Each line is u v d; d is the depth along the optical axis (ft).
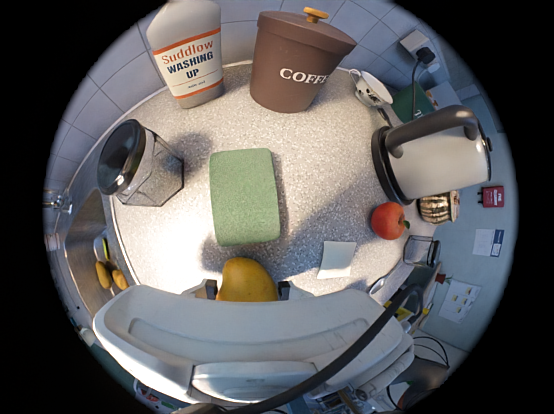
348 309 0.240
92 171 0.249
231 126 0.499
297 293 0.376
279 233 0.436
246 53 0.420
